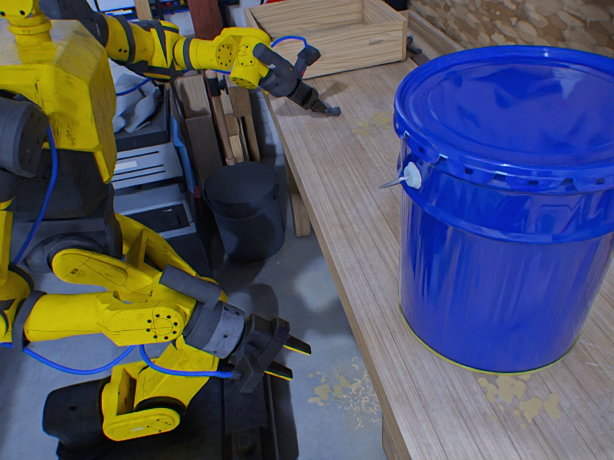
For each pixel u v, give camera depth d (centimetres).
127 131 177.8
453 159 51.6
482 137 54.2
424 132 54.3
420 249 66.0
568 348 72.2
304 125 133.3
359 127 130.0
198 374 74.5
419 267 68.2
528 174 48.2
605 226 54.0
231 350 81.0
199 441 145.2
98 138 81.9
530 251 55.7
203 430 147.7
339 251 94.7
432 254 63.9
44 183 84.0
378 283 87.6
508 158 50.9
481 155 51.7
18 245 96.7
